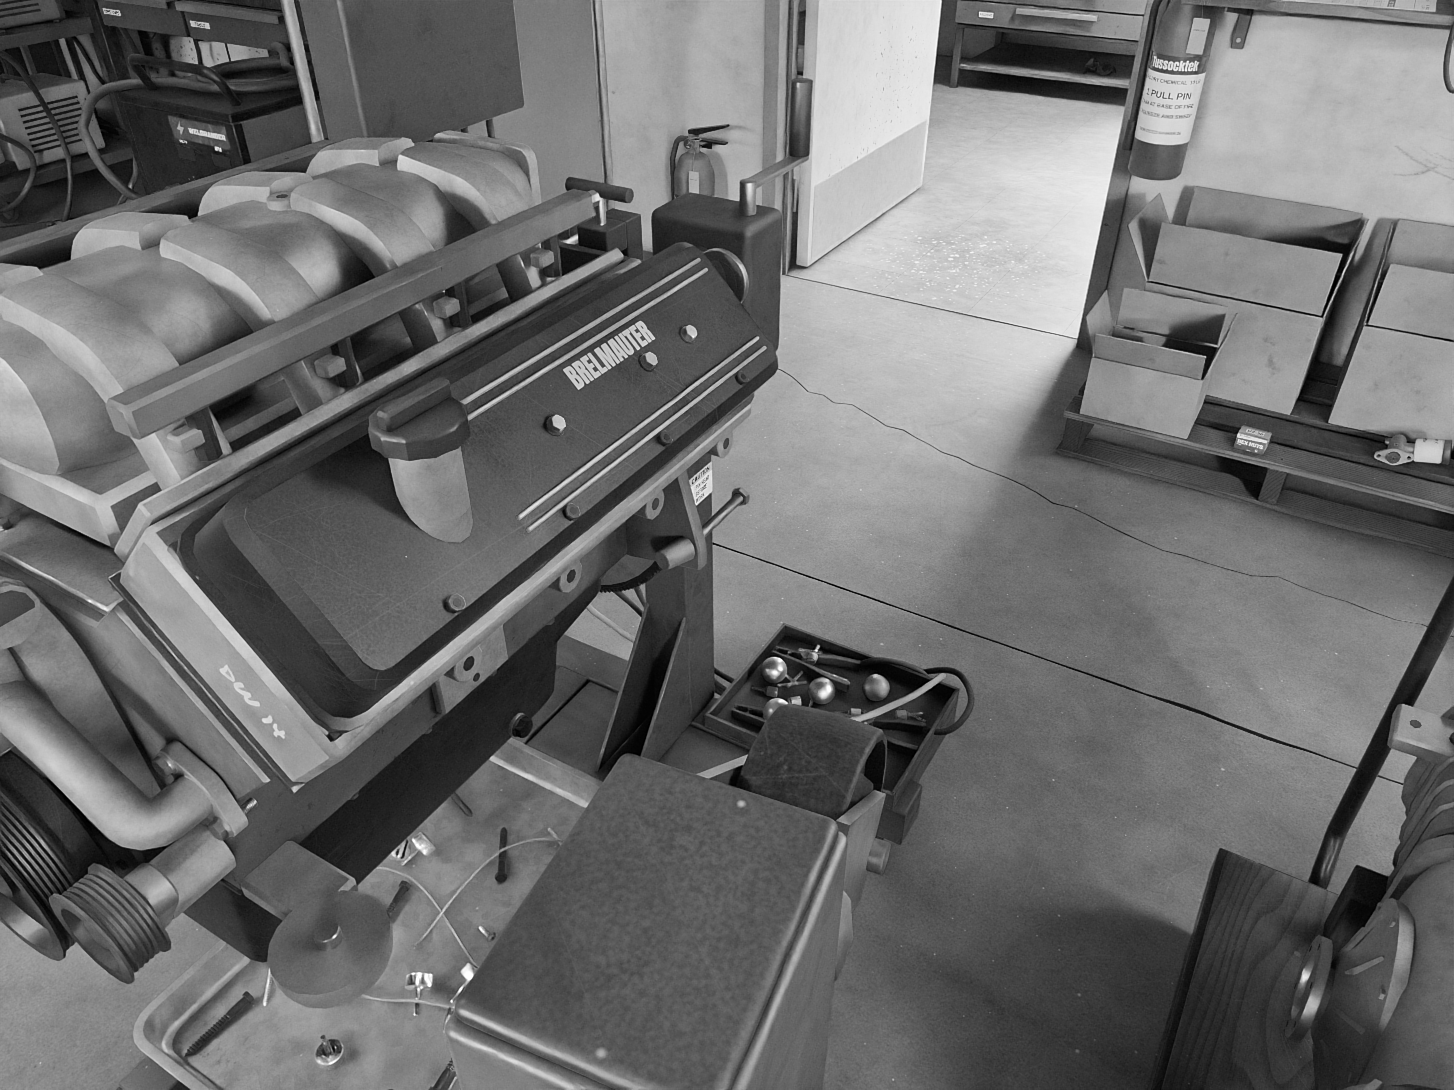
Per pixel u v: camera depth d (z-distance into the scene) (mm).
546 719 1710
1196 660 2069
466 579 648
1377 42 2446
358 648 591
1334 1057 1046
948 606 2207
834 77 3422
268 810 821
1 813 720
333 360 711
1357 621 2160
